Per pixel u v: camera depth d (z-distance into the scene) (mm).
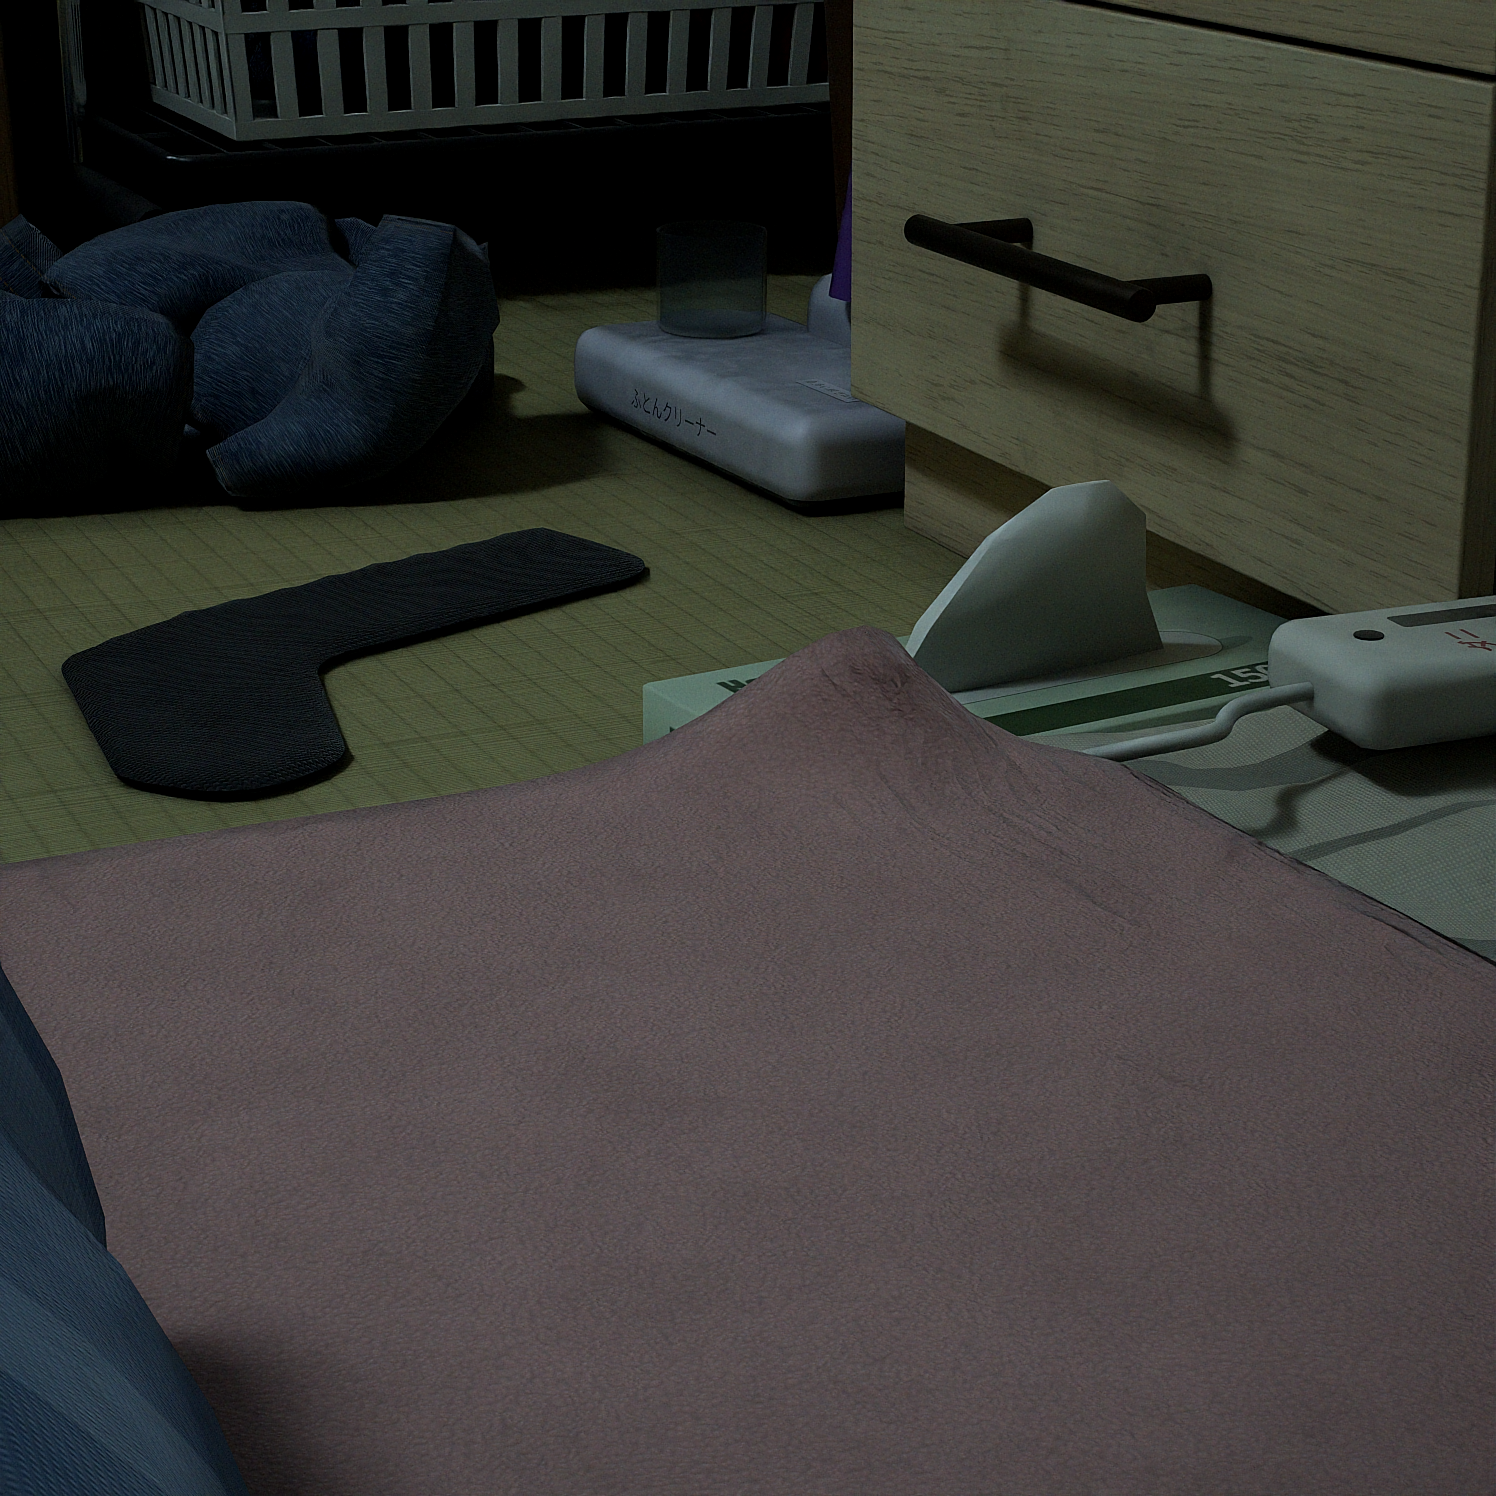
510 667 1241
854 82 1358
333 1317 536
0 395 1423
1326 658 835
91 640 1277
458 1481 488
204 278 1557
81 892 718
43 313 1426
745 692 794
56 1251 288
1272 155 1081
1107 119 1175
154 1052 637
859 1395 511
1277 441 1102
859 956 681
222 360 1510
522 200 2275
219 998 662
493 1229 565
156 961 681
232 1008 657
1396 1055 633
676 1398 511
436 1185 582
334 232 1641
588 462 1550
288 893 717
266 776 1104
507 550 1373
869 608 1315
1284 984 666
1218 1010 654
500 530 1432
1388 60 1025
